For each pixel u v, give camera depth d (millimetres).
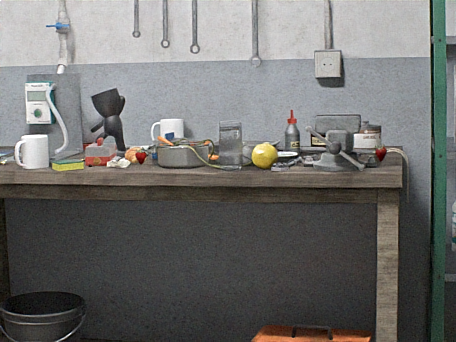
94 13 3164
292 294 3106
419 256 2991
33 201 3294
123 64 3159
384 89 2961
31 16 3221
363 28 2956
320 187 2452
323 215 3052
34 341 2796
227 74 3078
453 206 2835
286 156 2625
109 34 3160
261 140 2983
